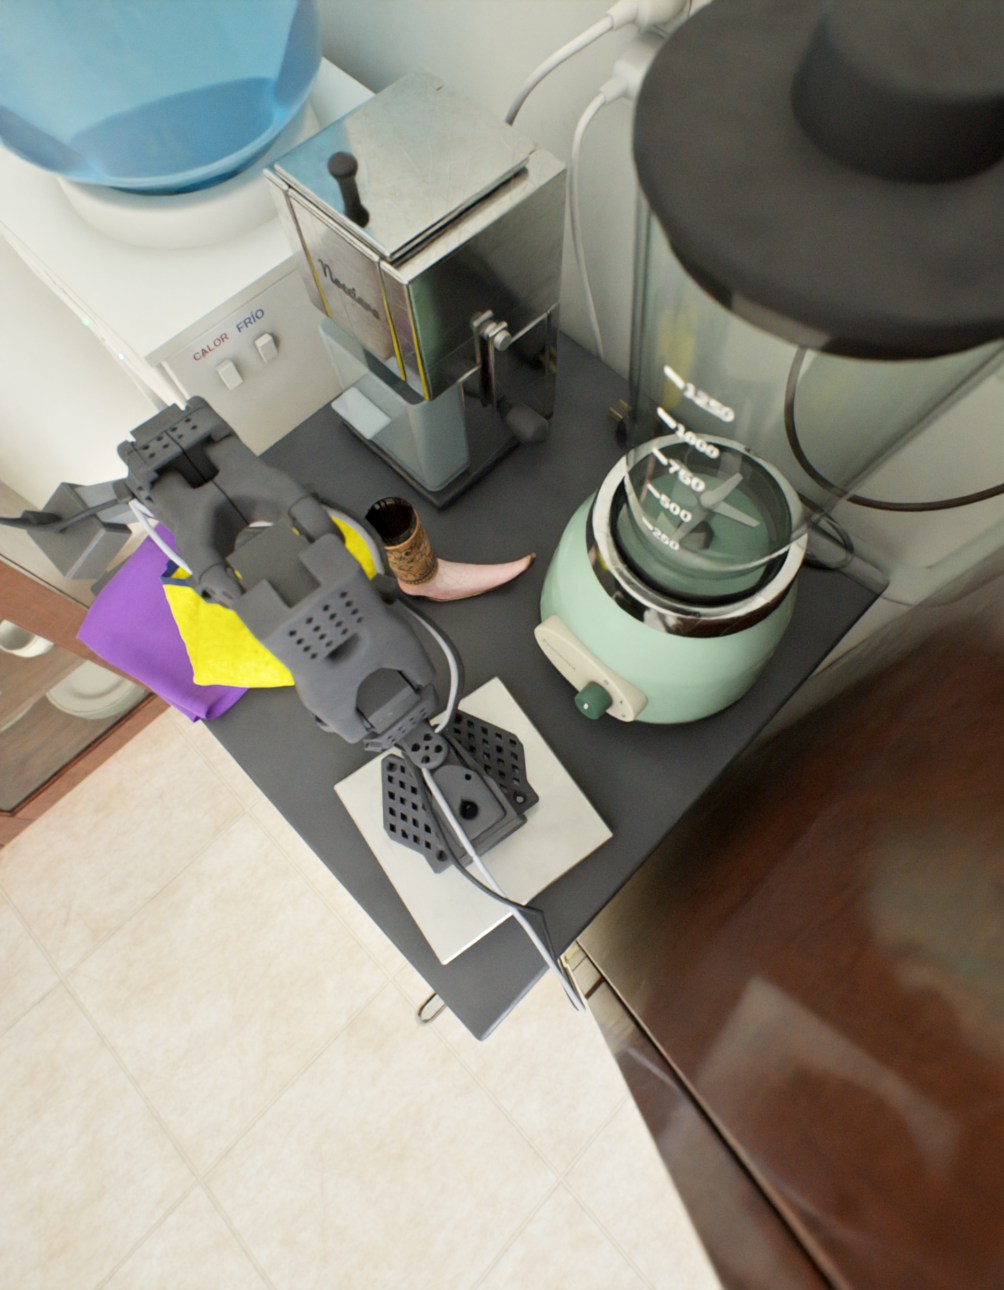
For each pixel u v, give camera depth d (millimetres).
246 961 1222
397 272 357
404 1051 1171
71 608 922
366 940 1232
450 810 400
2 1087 1161
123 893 1264
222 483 312
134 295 528
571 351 631
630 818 488
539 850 465
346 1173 1112
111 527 389
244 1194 1105
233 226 541
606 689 446
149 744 1359
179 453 325
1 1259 1084
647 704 457
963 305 159
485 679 525
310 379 649
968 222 164
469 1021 445
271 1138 1130
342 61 678
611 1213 1090
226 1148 1126
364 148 378
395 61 622
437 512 575
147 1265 1077
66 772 1170
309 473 589
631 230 557
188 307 523
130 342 512
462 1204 1097
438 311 389
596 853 480
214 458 329
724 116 179
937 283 160
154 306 524
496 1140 1125
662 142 178
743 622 376
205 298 526
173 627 533
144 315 521
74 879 1273
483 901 454
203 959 1224
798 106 175
